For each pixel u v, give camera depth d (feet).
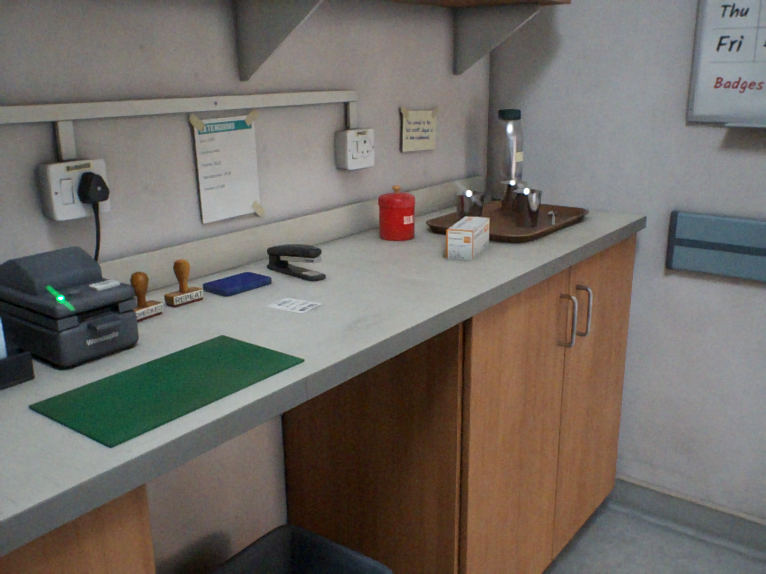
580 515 6.467
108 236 4.137
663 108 6.229
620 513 7.262
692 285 6.426
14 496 2.267
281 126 5.052
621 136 6.496
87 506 2.364
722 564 6.504
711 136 6.055
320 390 3.207
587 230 5.815
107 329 3.320
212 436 2.745
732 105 5.878
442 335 4.444
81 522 2.433
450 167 6.838
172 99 4.249
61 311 3.129
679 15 5.988
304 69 5.136
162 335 3.628
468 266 4.811
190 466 4.902
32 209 3.766
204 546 5.125
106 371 3.202
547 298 5.135
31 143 3.707
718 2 5.768
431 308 3.984
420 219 6.314
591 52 6.483
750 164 5.929
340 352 3.383
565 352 5.568
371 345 3.470
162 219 4.405
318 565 4.776
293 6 4.276
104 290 3.314
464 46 6.469
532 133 6.993
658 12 6.078
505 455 5.008
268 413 2.968
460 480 4.685
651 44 6.168
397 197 5.464
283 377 3.117
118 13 3.964
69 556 2.418
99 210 3.920
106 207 3.950
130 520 2.591
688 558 6.589
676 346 6.636
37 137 3.726
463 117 6.874
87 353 3.259
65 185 3.743
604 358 6.291
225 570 4.491
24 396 2.965
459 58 6.526
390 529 5.107
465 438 4.572
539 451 5.477
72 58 3.803
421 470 4.803
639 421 7.019
